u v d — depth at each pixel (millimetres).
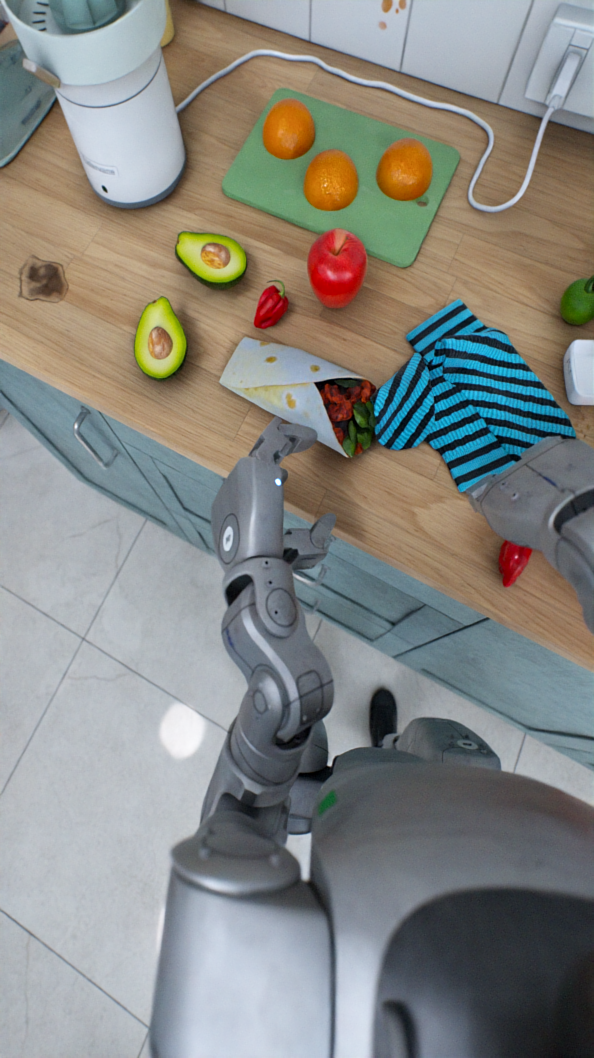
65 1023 1135
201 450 564
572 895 202
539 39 607
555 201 632
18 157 700
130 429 690
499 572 509
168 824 1232
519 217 628
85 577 1416
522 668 723
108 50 491
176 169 646
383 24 669
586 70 584
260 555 372
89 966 1161
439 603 641
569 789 1208
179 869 226
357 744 1260
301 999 194
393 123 682
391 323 596
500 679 851
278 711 327
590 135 657
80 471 1273
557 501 314
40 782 1274
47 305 630
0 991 1158
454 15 627
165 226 654
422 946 192
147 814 1241
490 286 603
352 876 215
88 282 636
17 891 1210
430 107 686
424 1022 181
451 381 562
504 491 371
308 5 695
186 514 1006
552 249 613
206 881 215
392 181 623
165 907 228
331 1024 195
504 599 502
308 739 359
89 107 547
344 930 202
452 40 647
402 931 197
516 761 1231
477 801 252
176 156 637
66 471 1509
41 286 638
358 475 546
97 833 1235
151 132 587
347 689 1298
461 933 192
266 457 404
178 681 1325
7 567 1436
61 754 1290
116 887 1201
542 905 197
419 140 661
